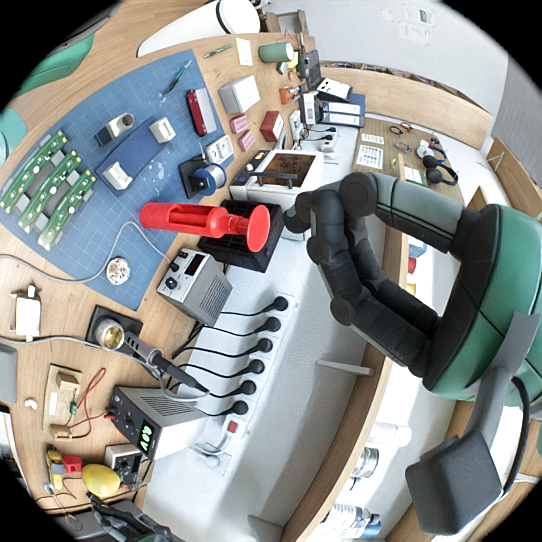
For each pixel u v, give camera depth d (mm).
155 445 239
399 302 100
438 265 545
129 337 307
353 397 413
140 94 181
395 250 430
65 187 148
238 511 330
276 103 582
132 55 345
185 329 518
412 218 63
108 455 234
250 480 384
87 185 171
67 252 185
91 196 198
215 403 497
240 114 445
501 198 601
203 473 401
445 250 59
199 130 328
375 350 382
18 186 67
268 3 487
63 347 190
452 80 709
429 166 678
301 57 519
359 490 322
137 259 325
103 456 232
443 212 54
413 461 325
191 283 378
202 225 279
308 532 170
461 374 50
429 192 58
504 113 514
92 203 204
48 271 158
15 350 94
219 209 260
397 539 150
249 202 496
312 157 544
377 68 974
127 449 290
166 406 354
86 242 214
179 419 326
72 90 222
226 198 539
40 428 101
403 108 895
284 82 563
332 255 97
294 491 354
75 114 103
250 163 551
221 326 591
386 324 87
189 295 374
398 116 976
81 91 86
